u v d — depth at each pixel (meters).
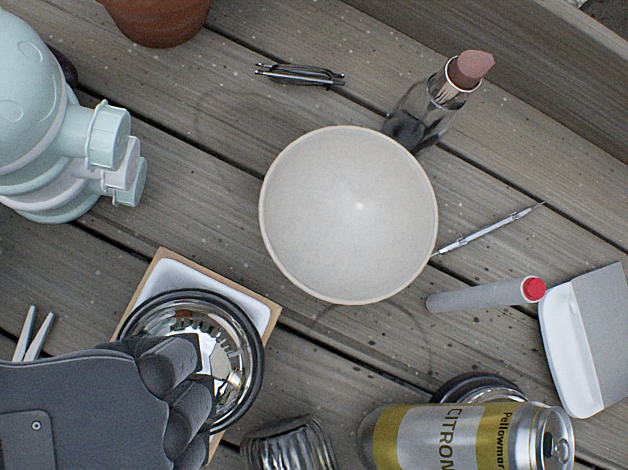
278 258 0.380
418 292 0.453
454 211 0.470
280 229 0.410
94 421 0.178
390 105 0.476
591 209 0.497
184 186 0.433
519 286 0.305
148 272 0.381
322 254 0.429
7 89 0.237
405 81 0.483
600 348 0.462
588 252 0.488
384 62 0.482
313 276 0.407
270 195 0.395
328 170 0.430
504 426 0.315
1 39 0.236
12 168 0.273
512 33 0.424
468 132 0.485
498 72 0.479
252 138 0.449
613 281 0.482
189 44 0.453
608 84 0.423
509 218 0.469
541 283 0.301
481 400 0.400
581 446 0.457
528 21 0.403
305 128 0.458
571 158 0.502
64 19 0.437
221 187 0.438
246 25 0.465
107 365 0.188
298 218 0.428
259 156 0.447
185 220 0.428
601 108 0.455
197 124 0.443
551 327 0.442
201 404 0.230
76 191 0.363
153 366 0.197
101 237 0.507
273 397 0.418
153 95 0.440
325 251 0.432
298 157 0.406
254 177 0.445
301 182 0.424
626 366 0.469
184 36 0.435
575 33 0.390
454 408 0.355
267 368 0.420
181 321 0.311
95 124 0.292
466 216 0.471
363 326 0.440
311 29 0.475
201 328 0.311
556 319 0.441
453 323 0.454
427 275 0.456
